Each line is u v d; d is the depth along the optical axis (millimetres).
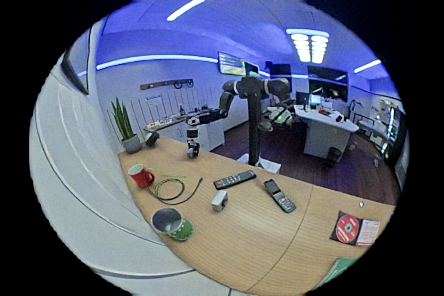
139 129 1386
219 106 694
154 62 1121
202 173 484
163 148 752
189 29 1001
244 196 352
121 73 866
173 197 366
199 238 226
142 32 626
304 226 201
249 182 408
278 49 1970
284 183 372
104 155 341
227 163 531
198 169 512
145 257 79
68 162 70
